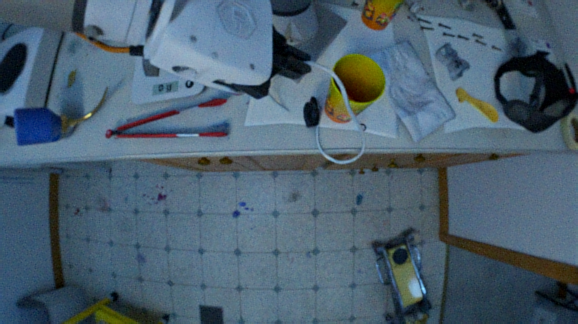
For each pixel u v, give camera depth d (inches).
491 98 17.05
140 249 50.94
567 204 19.50
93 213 51.79
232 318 49.34
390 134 16.75
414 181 52.08
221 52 6.40
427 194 51.75
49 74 17.10
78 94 17.41
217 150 16.77
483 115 16.76
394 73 16.50
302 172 52.47
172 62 6.01
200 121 16.98
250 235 51.24
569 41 16.79
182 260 50.72
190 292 49.96
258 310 49.54
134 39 5.40
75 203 52.05
